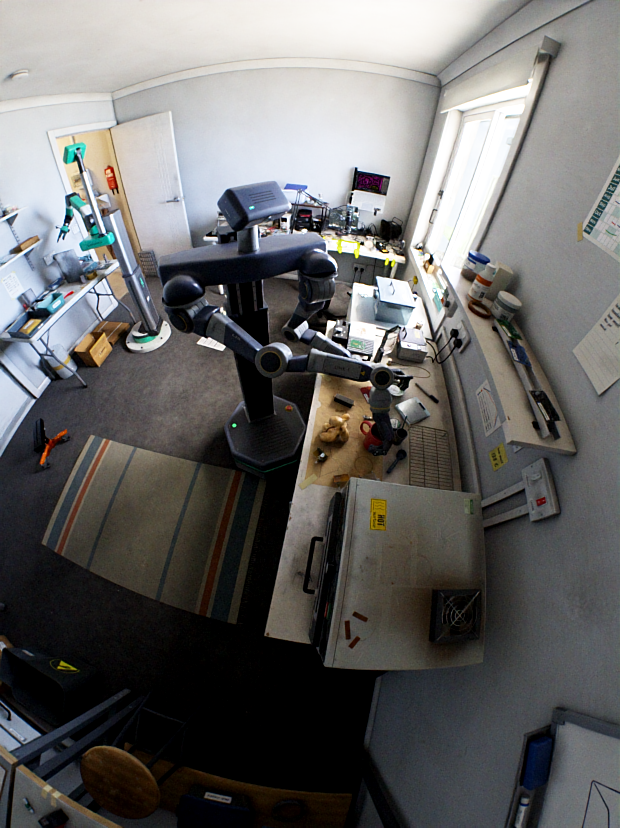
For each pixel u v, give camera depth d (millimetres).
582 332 419
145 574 1203
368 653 382
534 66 279
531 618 380
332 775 599
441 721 442
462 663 354
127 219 2536
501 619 468
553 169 413
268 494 1568
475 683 427
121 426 1756
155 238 2665
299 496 815
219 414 1882
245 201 484
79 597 1039
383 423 695
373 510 561
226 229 704
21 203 1084
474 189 1108
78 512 1340
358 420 997
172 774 447
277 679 952
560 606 323
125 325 2393
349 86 1274
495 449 728
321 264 705
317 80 1260
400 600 446
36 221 1297
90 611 1008
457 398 1048
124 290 2908
